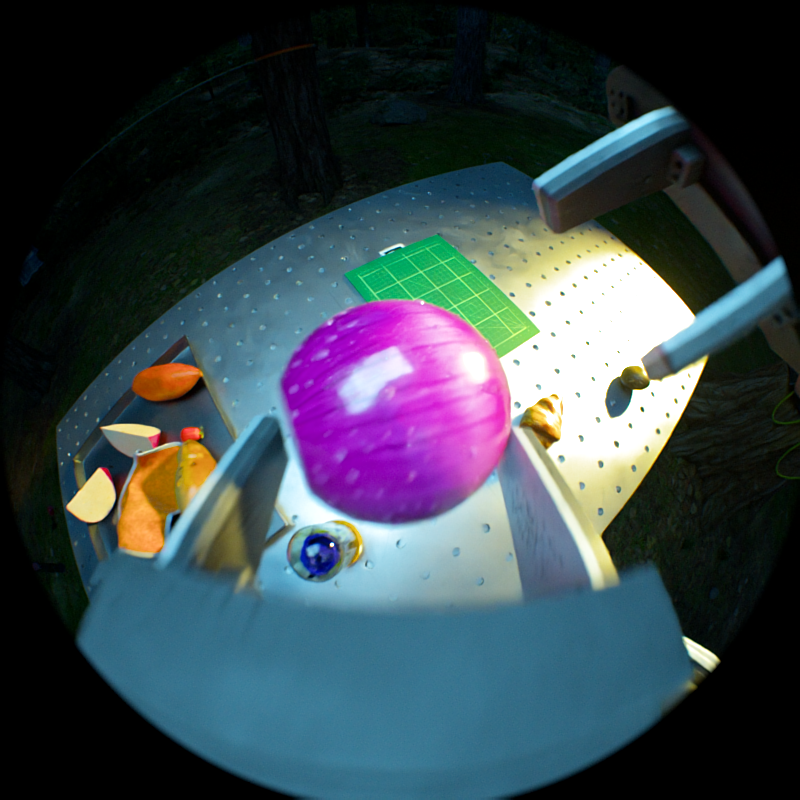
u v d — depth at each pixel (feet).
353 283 1.633
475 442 0.225
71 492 1.158
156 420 1.351
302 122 4.383
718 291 5.392
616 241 1.888
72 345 4.915
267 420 0.282
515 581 1.077
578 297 1.619
